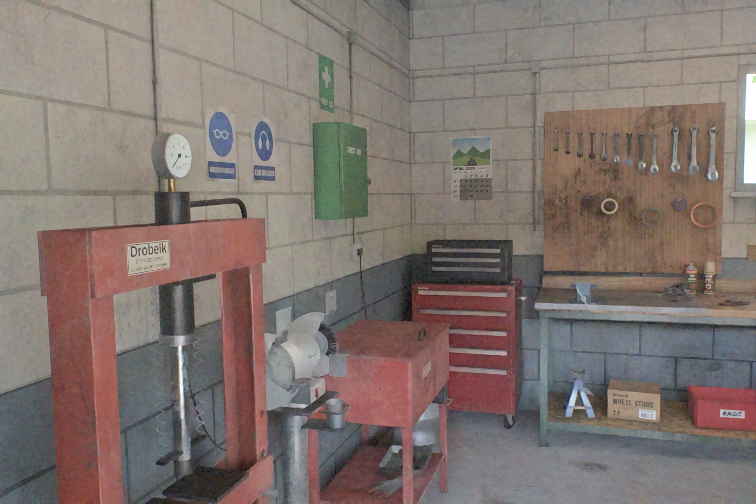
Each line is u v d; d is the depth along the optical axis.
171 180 1.440
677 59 4.181
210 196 2.247
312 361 2.263
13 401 1.481
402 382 2.656
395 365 2.659
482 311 4.207
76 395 1.173
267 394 2.067
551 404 4.302
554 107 4.448
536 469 3.665
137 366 1.890
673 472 3.596
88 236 1.136
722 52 4.112
